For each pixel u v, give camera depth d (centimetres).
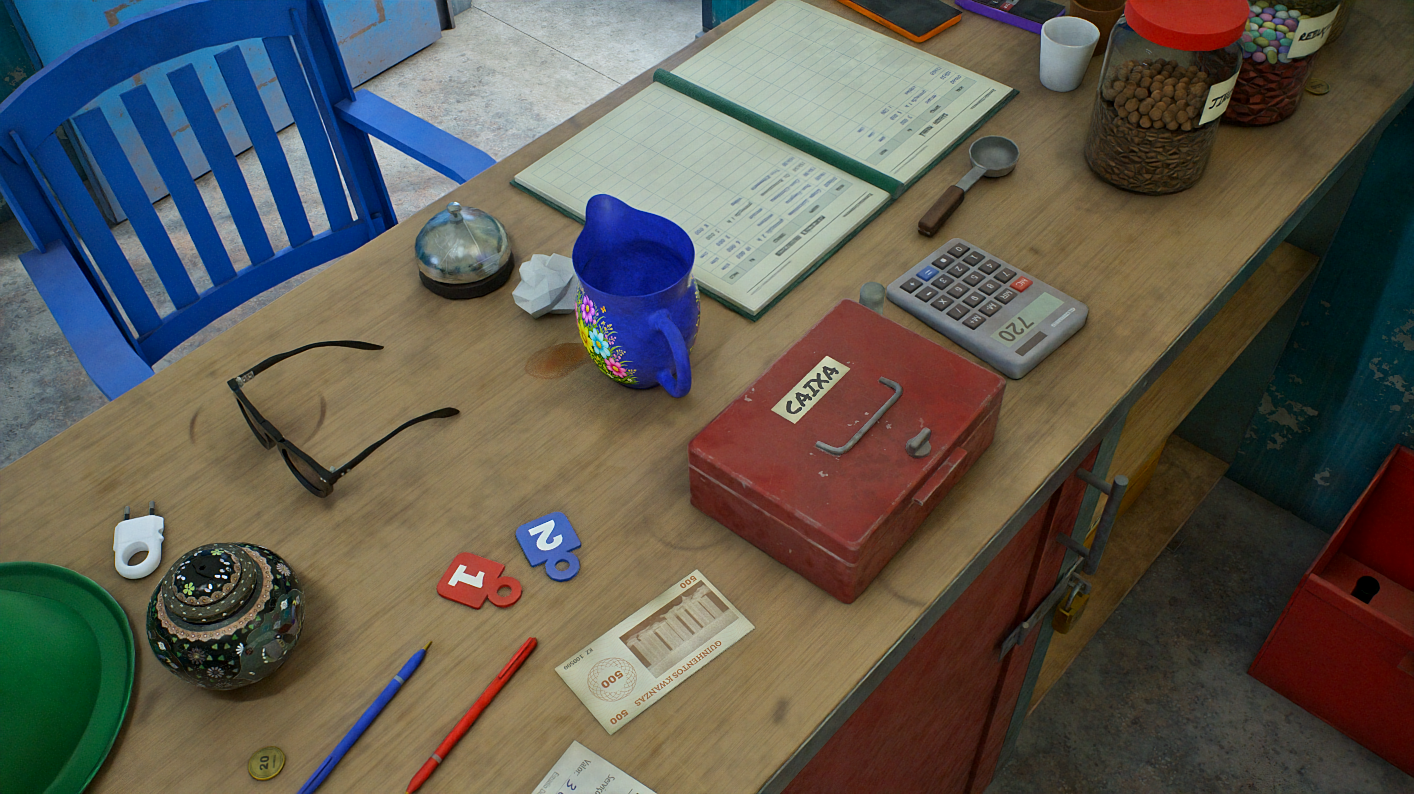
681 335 93.9
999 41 137.1
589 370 105.3
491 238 109.9
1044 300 107.2
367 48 285.7
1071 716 181.7
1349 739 178.5
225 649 79.8
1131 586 183.9
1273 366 181.7
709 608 89.3
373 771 81.7
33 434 221.8
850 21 138.7
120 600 90.9
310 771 81.8
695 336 100.8
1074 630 178.8
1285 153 123.0
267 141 170.1
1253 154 122.9
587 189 119.9
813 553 87.8
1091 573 117.5
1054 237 115.3
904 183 119.9
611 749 82.4
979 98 128.5
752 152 123.2
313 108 171.7
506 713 84.3
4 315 242.3
